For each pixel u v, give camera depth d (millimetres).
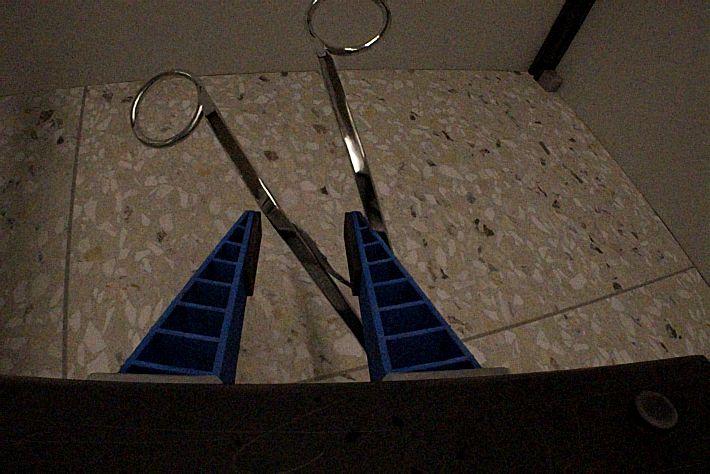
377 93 395
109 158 294
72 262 243
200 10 316
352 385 52
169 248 261
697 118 318
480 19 400
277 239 279
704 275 331
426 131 374
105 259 248
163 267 252
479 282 287
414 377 77
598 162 399
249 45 356
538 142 397
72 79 326
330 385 52
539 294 290
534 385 53
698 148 322
